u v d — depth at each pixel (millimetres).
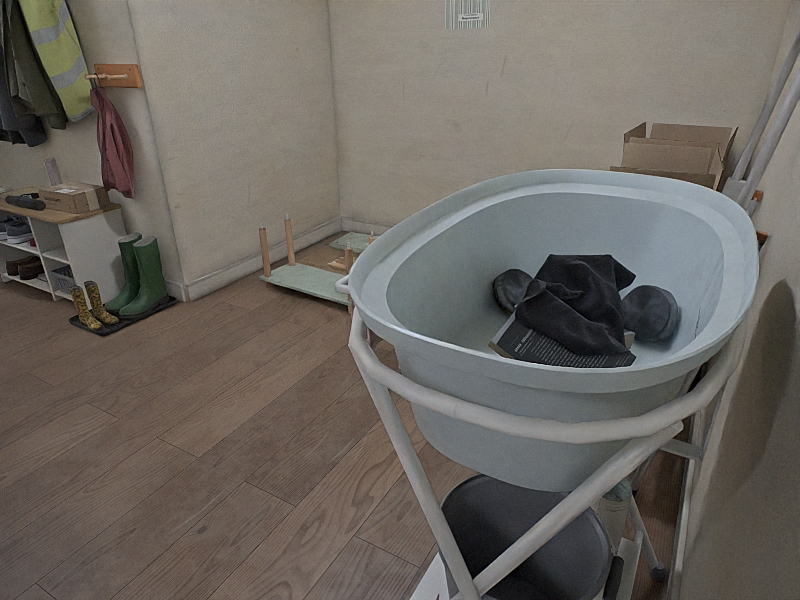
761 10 2098
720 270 711
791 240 805
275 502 1458
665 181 991
